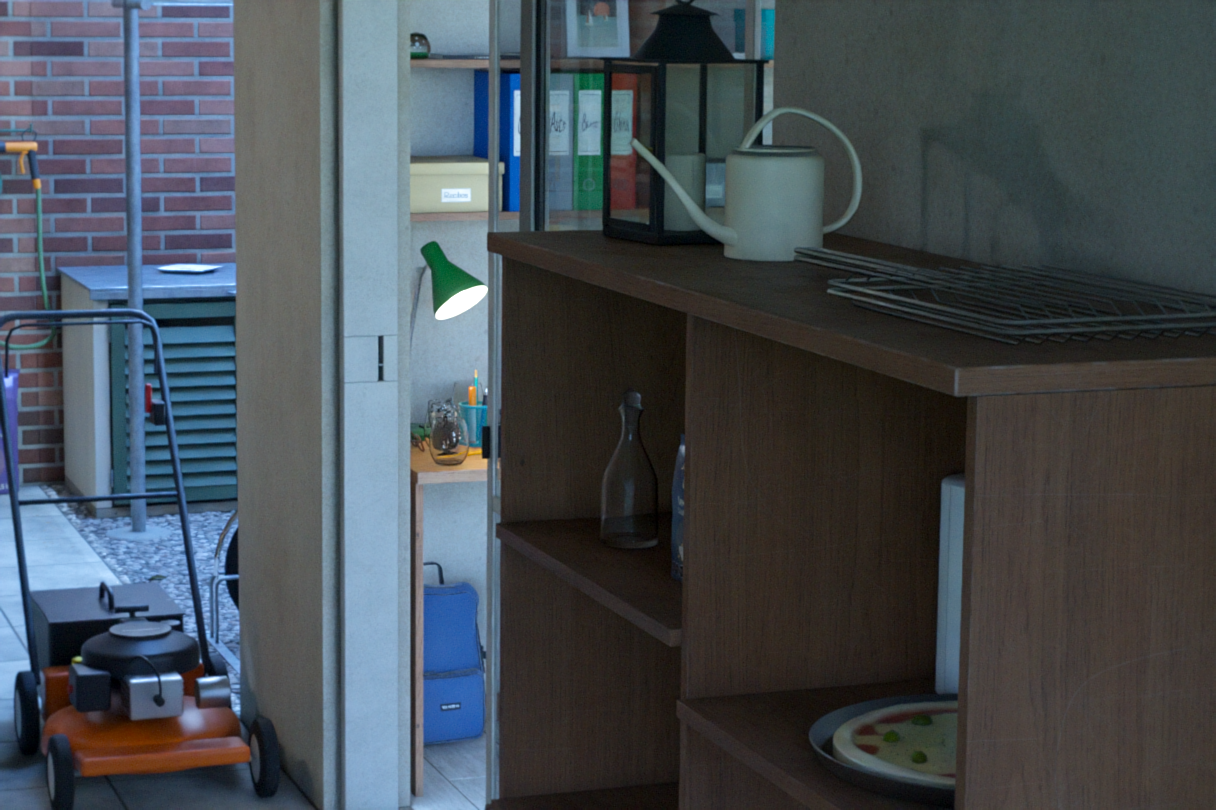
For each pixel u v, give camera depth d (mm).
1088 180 2784
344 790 5990
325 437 5888
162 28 9813
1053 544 2218
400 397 5932
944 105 3076
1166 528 2253
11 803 6074
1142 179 2685
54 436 9898
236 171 6571
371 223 5811
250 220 6450
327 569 5934
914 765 2515
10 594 8144
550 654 3406
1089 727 2256
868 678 2872
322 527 5916
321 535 5923
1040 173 2876
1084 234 2796
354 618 5929
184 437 9351
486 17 6546
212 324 10005
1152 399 2230
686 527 2783
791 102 3474
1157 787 2288
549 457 3366
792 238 2990
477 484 6715
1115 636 2252
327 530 5920
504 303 3322
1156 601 2260
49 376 9859
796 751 2613
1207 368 2244
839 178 3348
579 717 3433
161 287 9228
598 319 3362
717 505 2782
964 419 2866
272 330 6282
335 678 5977
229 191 9989
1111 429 2221
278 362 6239
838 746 2563
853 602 2853
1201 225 2589
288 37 6014
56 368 9867
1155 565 2255
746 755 2627
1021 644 2222
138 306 8917
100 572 8461
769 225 2985
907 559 2867
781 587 2821
